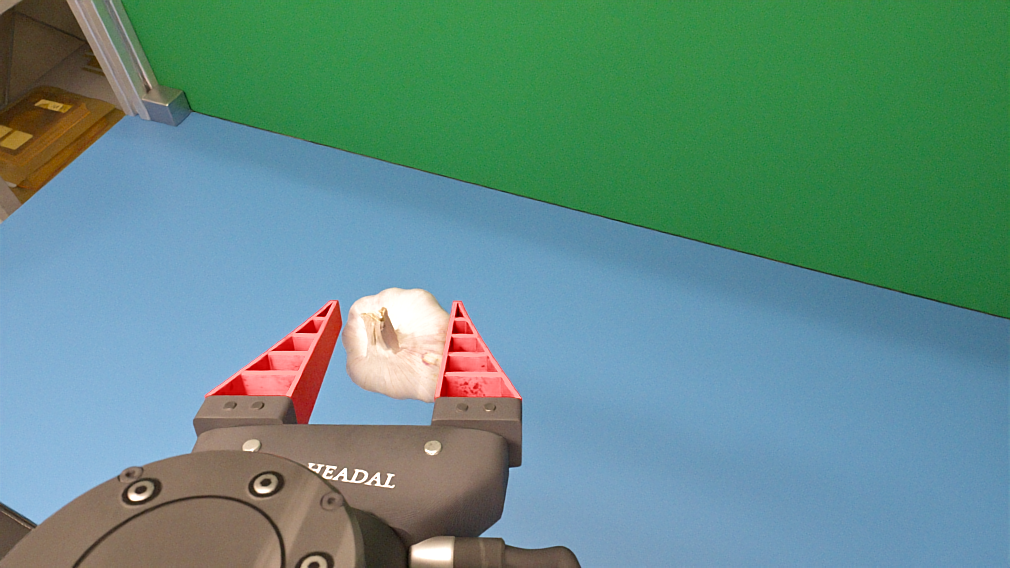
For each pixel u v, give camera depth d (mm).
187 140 944
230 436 243
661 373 719
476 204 872
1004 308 758
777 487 643
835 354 735
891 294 786
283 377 279
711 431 678
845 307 774
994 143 632
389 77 815
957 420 688
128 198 874
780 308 772
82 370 717
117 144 937
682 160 758
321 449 236
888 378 717
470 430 244
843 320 763
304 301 774
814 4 596
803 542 612
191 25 864
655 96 712
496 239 835
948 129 636
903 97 628
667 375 717
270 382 281
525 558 215
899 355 735
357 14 765
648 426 681
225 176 900
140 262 808
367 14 761
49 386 706
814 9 599
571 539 612
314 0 772
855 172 698
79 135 1450
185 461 135
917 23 581
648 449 666
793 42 625
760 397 702
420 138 869
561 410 691
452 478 226
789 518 625
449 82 789
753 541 612
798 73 644
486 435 243
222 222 849
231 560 118
